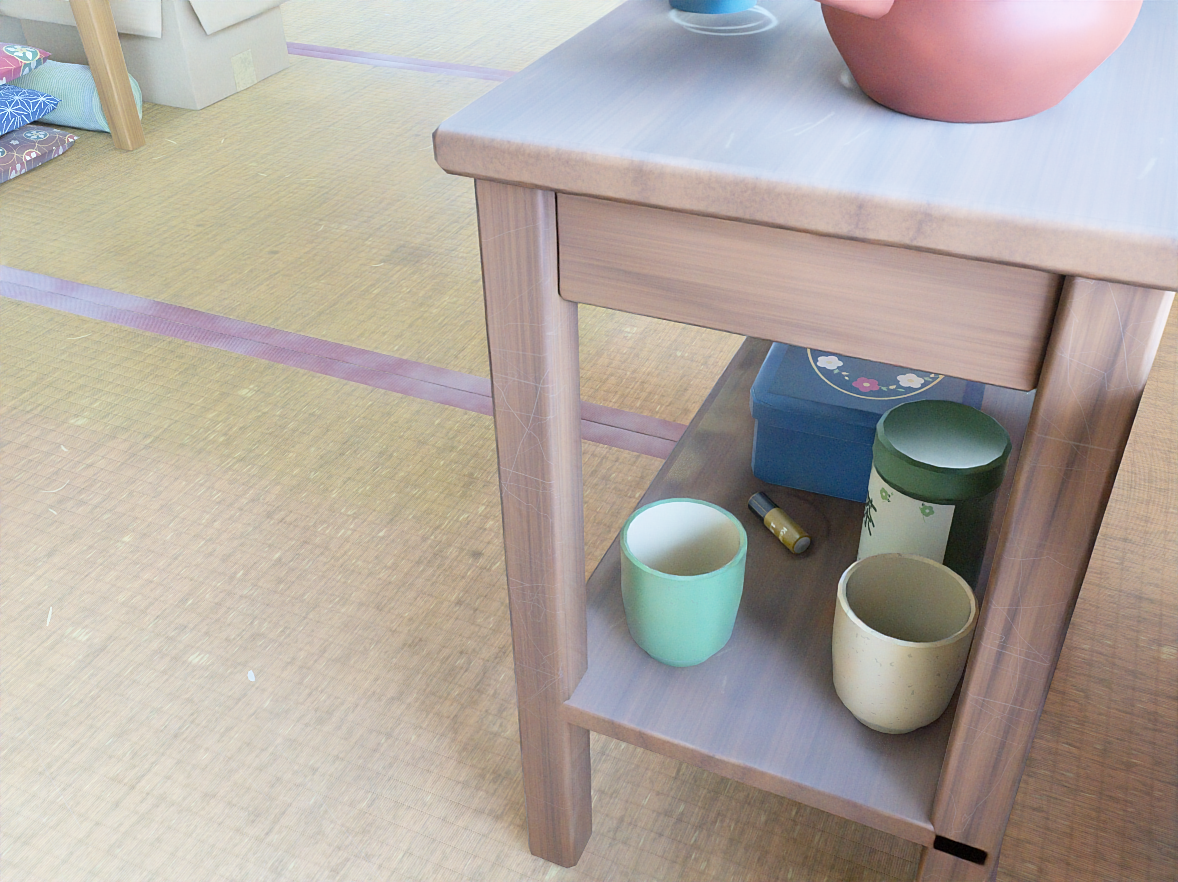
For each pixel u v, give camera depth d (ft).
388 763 2.459
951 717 1.909
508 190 1.419
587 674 2.000
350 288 4.252
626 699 1.952
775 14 1.730
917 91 1.309
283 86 6.167
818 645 2.048
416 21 7.145
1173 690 2.590
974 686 1.546
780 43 1.611
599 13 7.221
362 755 2.478
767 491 2.414
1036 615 1.440
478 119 1.384
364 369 3.771
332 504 3.195
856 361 2.422
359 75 6.297
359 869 2.250
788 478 2.401
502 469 1.695
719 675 1.993
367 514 3.156
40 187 5.079
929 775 1.814
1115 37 1.262
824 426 2.279
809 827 2.310
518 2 7.469
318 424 3.520
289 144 5.469
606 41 1.635
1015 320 1.267
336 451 3.402
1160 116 1.345
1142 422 3.448
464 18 7.183
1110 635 2.731
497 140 1.349
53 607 2.878
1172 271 1.106
